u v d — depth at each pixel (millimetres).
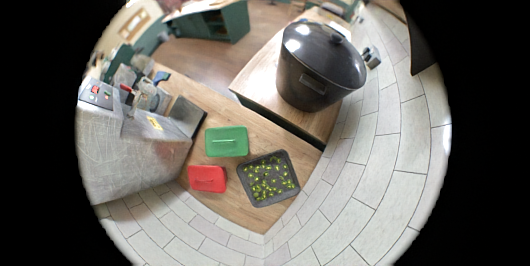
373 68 271
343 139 381
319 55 212
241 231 406
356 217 131
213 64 1567
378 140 192
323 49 210
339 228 150
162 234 132
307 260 126
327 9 528
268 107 522
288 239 271
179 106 523
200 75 1544
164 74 544
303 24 233
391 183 95
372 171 171
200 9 743
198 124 479
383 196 98
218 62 1570
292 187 458
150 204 206
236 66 1550
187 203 389
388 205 71
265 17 1771
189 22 1087
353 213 149
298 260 145
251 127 511
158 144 262
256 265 198
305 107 440
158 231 130
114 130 79
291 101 458
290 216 390
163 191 333
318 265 87
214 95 533
